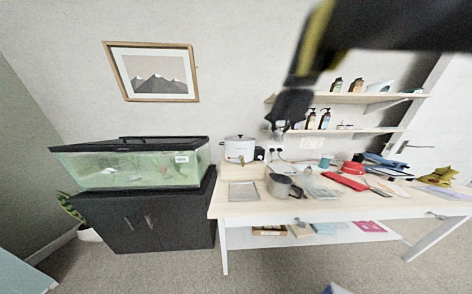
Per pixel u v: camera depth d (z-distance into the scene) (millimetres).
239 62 575
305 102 231
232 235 626
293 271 555
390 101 598
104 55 536
